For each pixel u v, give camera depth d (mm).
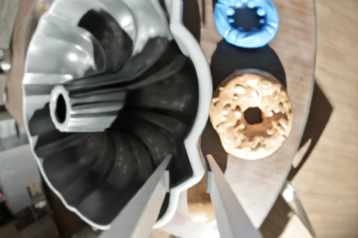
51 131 194
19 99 399
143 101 179
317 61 618
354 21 432
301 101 133
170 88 178
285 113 120
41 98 182
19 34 390
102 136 224
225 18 133
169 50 162
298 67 130
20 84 383
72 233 1991
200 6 157
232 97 137
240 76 130
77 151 218
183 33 73
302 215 458
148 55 181
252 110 154
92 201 159
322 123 648
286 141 144
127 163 213
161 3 83
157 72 182
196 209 132
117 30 183
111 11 151
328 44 567
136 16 152
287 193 633
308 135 690
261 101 134
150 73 181
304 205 716
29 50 141
